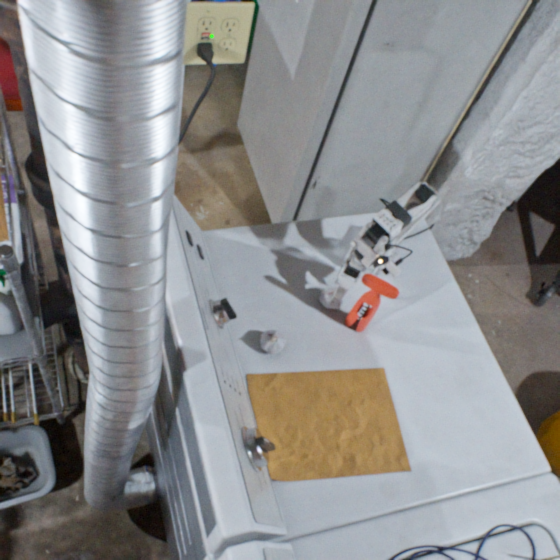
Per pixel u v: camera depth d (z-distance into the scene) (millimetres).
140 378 844
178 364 956
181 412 1009
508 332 2445
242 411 998
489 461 1120
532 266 2657
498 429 1158
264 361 1148
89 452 1199
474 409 1172
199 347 943
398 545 1007
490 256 2645
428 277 1324
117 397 893
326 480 1049
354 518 1023
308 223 1346
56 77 405
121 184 485
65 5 354
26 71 975
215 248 1267
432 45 1708
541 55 1707
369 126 1943
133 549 1791
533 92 1747
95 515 1822
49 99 430
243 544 800
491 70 1914
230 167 2658
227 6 1033
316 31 1745
